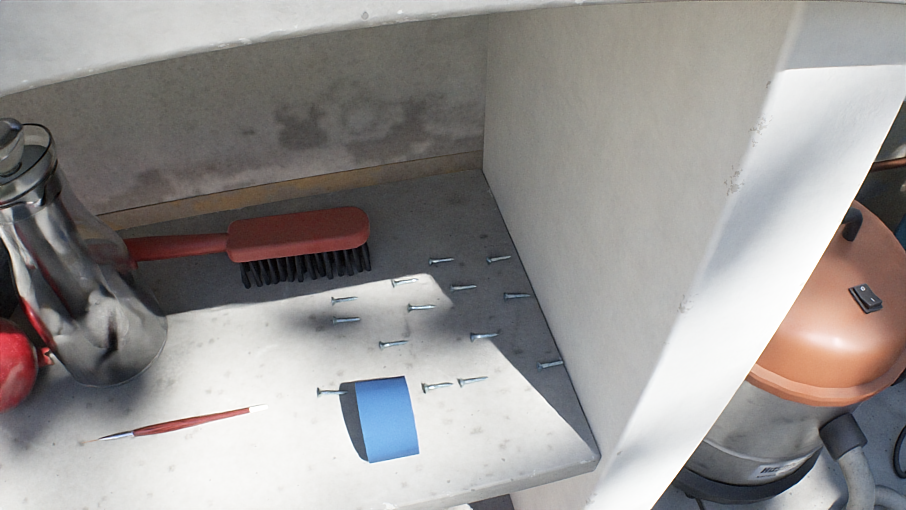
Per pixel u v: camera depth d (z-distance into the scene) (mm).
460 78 684
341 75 646
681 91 281
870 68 219
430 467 467
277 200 745
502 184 636
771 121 228
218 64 600
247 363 531
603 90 365
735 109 242
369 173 750
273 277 586
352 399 508
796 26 197
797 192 266
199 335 551
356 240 568
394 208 665
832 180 267
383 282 595
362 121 695
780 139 237
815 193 270
